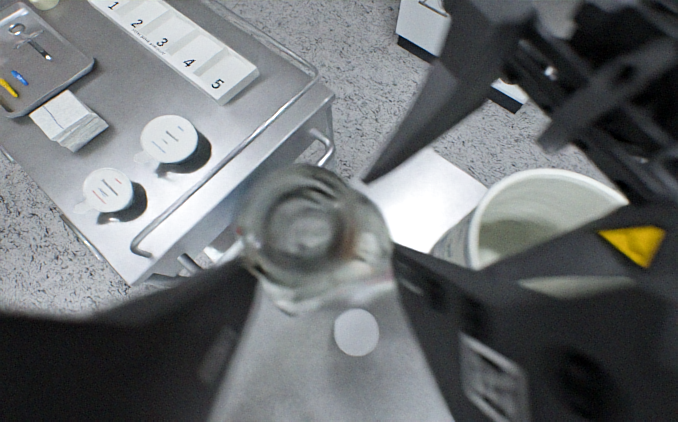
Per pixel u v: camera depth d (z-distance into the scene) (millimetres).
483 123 1594
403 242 444
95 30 599
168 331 51
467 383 59
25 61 568
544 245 103
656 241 80
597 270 91
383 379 381
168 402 52
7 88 534
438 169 486
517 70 117
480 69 115
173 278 517
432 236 447
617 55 98
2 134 513
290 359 389
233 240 1095
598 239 91
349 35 1823
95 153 499
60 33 571
